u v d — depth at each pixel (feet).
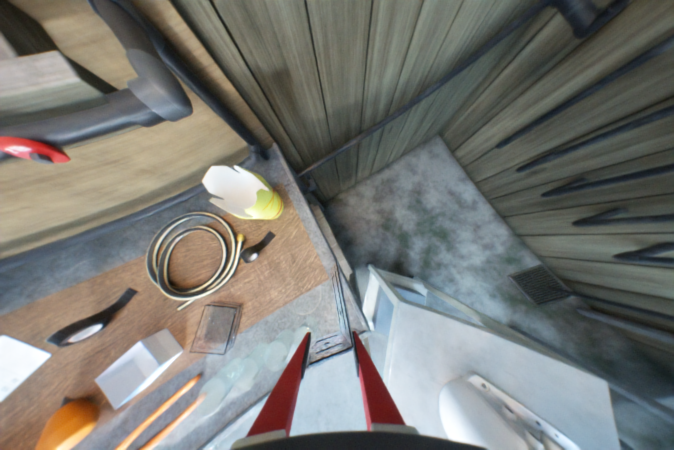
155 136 1.124
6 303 1.595
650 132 2.219
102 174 1.229
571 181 2.712
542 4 2.026
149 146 1.161
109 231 1.457
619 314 3.268
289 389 0.328
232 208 1.217
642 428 3.333
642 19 2.058
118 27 0.657
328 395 3.699
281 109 1.373
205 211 1.563
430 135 3.880
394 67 1.641
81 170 1.180
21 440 1.471
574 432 1.257
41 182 1.190
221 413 1.360
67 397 1.469
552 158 2.422
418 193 3.967
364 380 0.344
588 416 1.260
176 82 0.673
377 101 1.889
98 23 0.797
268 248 1.463
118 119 0.668
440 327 1.353
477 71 2.622
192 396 1.394
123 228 1.605
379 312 2.781
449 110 3.237
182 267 1.519
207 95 0.965
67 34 0.804
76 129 0.668
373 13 1.210
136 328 1.492
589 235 2.897
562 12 2.045
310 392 3.741
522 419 1.245
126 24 0.669
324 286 1.380
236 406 1.353
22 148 0.658
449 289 3.676
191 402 1.390
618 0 1.868
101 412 1.443
